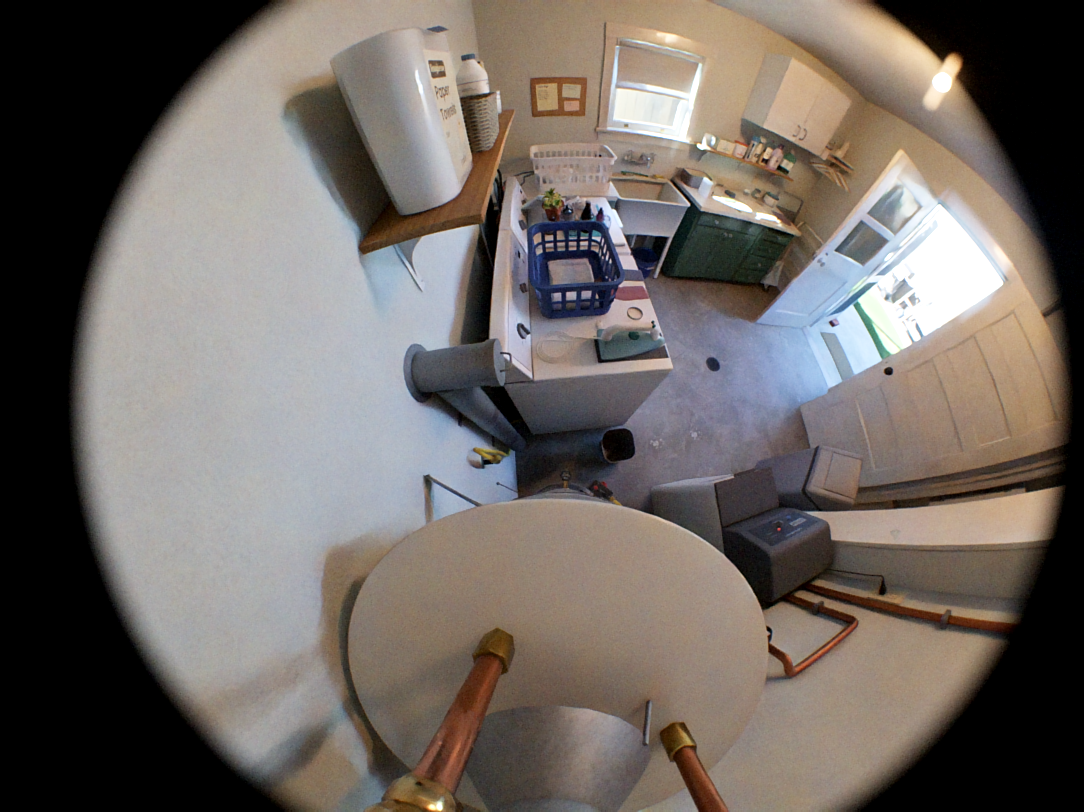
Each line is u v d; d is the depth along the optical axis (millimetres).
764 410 1827
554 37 586
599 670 147
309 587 155
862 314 2490
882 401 991
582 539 204
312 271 210
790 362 2022
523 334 815
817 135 773
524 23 476
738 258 1933
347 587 211
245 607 71
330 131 151
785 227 1487
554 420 1395
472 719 66
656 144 1354
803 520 616
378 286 369
